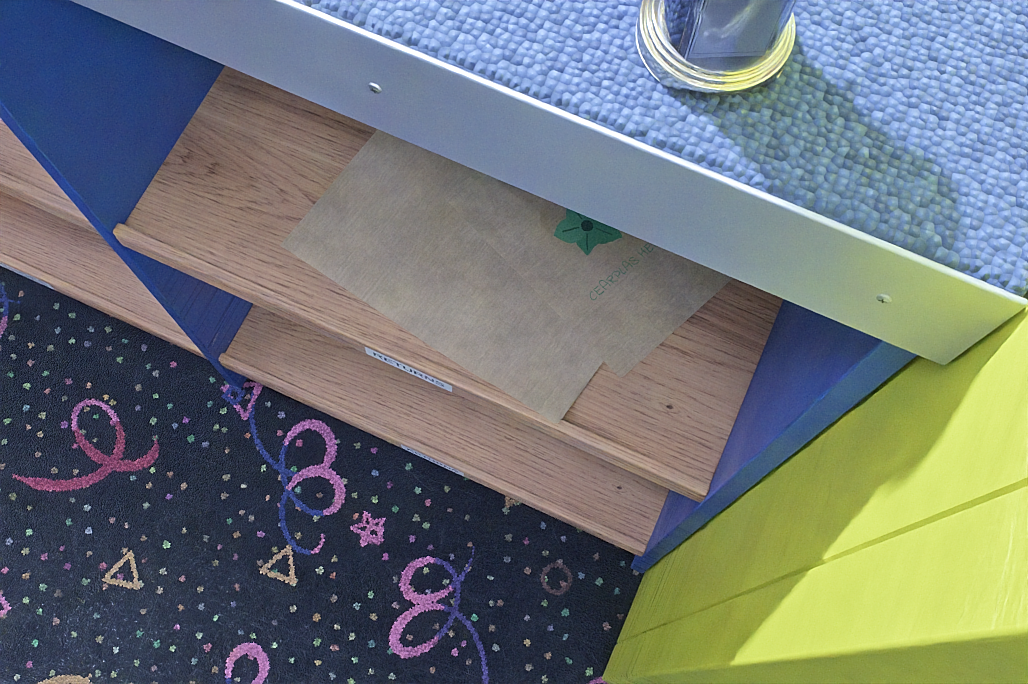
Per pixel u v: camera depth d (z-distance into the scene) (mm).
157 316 1322
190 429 1398
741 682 647
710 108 382
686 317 930
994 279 365
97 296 1316
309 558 1347
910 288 384
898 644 351
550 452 1278
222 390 1417
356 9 393
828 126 381
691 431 899
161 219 951
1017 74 391
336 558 1348
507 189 965
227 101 993
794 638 483
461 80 389
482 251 946
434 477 1385
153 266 1037
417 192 964
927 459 405
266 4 401
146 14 453
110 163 888
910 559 373
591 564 1353
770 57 373
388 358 910
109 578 1333
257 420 1404
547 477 1267
